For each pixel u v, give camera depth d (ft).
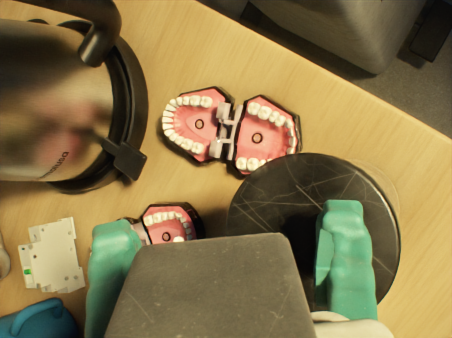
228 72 1.100
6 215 1.599
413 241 0.906
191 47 1.150
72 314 1.449
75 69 1.041
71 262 1.372
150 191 1.249
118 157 1.127
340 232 0.465
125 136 1.211
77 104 1.038
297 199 0.607
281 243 0.243
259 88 1.060
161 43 1.198
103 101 1.110
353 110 0.952
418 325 0.906
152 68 1.218
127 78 1.188
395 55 3.095
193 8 1.140
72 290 1.352
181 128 1.129
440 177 0.872
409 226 0.908
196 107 1.089
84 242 1.396
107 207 1.336
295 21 2.502
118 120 1.170
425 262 0.895
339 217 0.469
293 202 0.610
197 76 1.147
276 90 1.038
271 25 3.553
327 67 3.346
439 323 0.883
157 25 1.201
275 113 0.960
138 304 0.202
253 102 0.992
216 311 0.191
